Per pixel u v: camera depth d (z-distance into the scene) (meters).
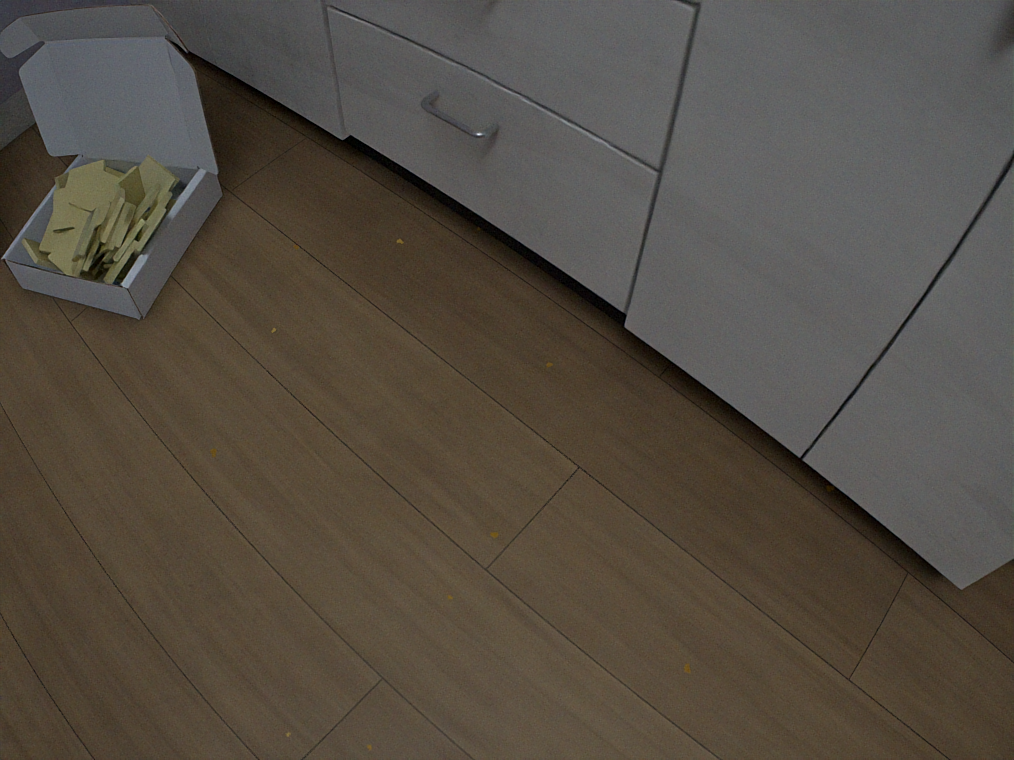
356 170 1.189
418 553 0.874
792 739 0.765
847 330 0.648
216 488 0.904
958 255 0.496
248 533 0.877
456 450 0.942
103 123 1.036
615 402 0.981
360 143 1.192
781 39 0.485
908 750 0.748
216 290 1.060
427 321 1.037
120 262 0.968
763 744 0.763
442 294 1.061
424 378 0.992
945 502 0.686
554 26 0.643
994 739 0.744
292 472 0.920
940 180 0.466
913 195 0.495
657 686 0.800
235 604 0.832
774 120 0.547
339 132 1.069
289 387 0.980
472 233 1.120
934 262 0.520
